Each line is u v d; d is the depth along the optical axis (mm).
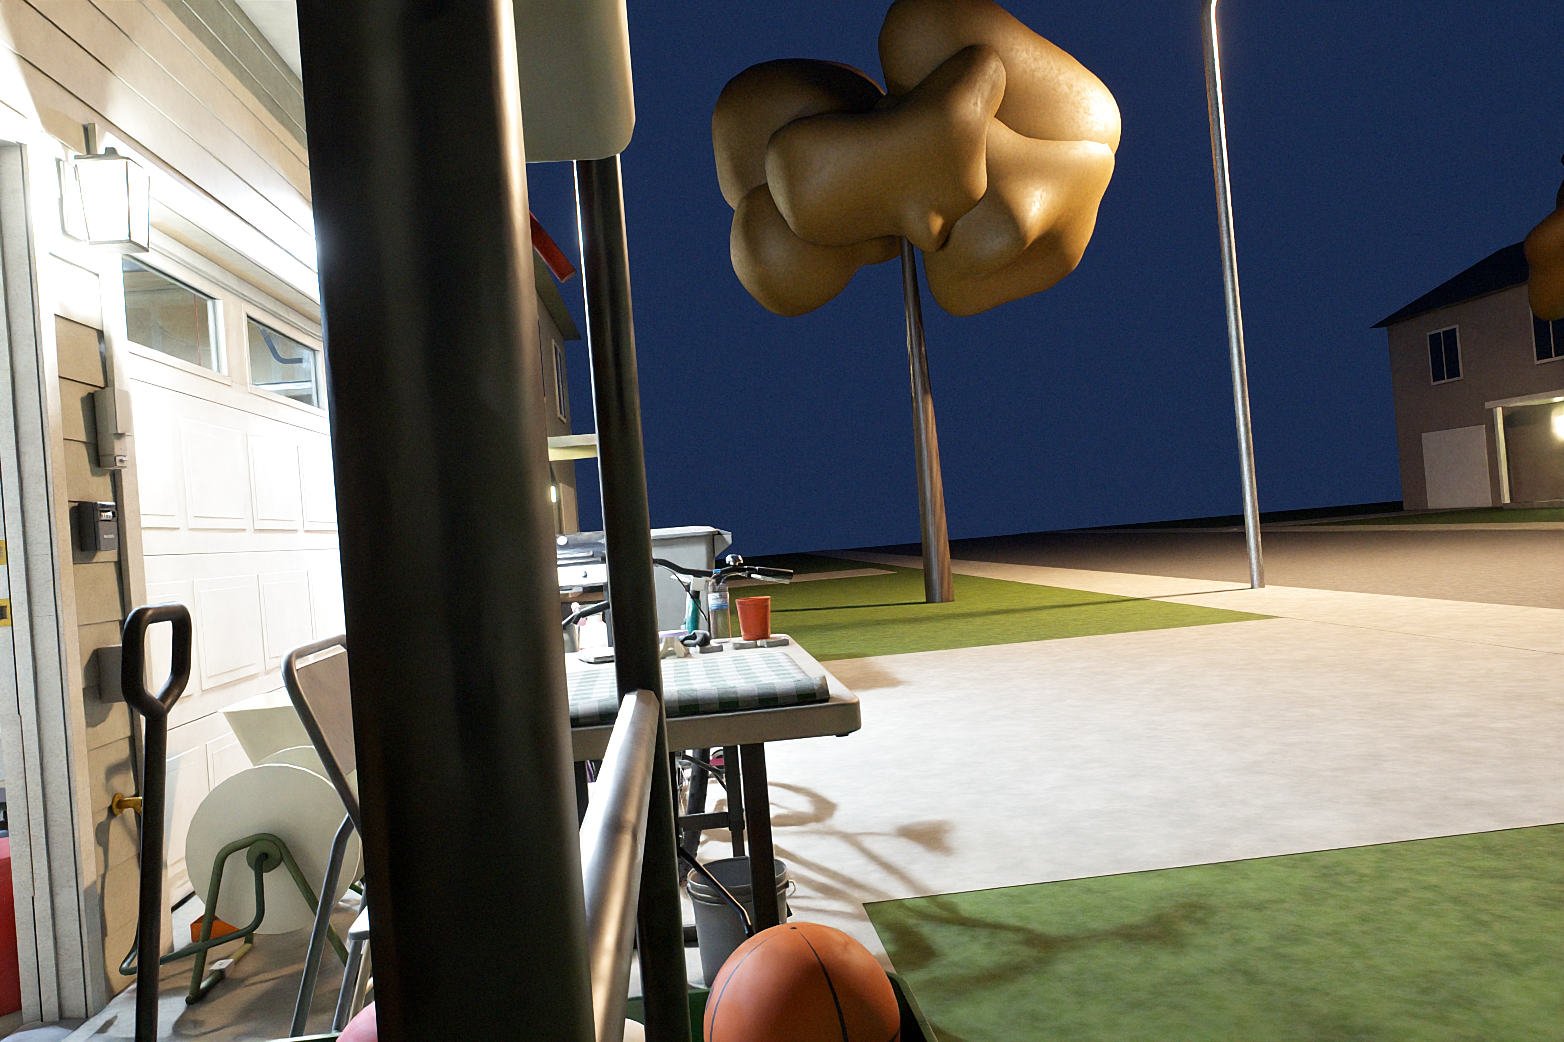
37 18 2846
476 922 109
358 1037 1311
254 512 4413
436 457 110
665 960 536
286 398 4888
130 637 1203
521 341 116
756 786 1746
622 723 441
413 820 109
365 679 112
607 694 1998
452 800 109
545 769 115
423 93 111
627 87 224
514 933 111
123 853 2919
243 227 4158
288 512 4796
